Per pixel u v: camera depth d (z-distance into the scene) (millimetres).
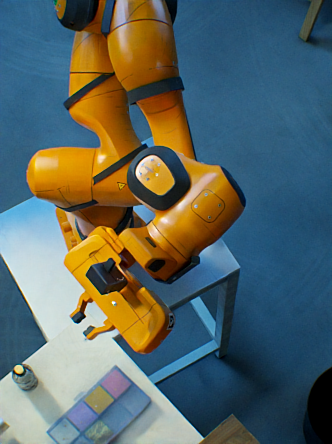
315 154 2898
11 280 2731
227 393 2581
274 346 2637
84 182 1635
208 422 2548
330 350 2630
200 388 2588
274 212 2815
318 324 2663
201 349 2498
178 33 3099
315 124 2944
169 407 1664
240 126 2943
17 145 2924
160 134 1478
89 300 1359
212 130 2938
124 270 1342
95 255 1360
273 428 2538
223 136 2928
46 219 2018
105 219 1761
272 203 2828
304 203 2827
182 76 3025
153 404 1667
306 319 2670
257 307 2687
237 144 2916
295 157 2894
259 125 2944
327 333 2652
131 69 1414
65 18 1524
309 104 2975
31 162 1663
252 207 2823
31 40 3094
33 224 2014
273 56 3055
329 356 2623
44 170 1640
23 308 2694
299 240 2775
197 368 2613
